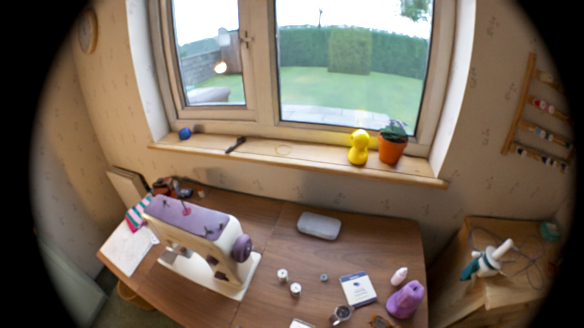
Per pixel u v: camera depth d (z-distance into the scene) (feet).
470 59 1.267
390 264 1.983
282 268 2.010
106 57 2.103
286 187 2.745
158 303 1.512
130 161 3.584
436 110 2.048
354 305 1.622
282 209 2.709
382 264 1.994
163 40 2.318
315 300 1.716
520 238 1.681
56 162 2.383
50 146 2.165
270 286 1.837
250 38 2.065
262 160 2.430
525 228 1.783
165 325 2.952
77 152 3.005
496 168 1.750
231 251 1.524
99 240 3.734
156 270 1.832
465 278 1.620
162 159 3.154
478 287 1.512
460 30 1.326
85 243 3.218
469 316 1.502
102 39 1.886
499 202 1.971
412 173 2.163
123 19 1.659
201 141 2.872
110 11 1.559
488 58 1.179
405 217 2.544
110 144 3.512
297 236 2.352
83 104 2.929
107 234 4.058
